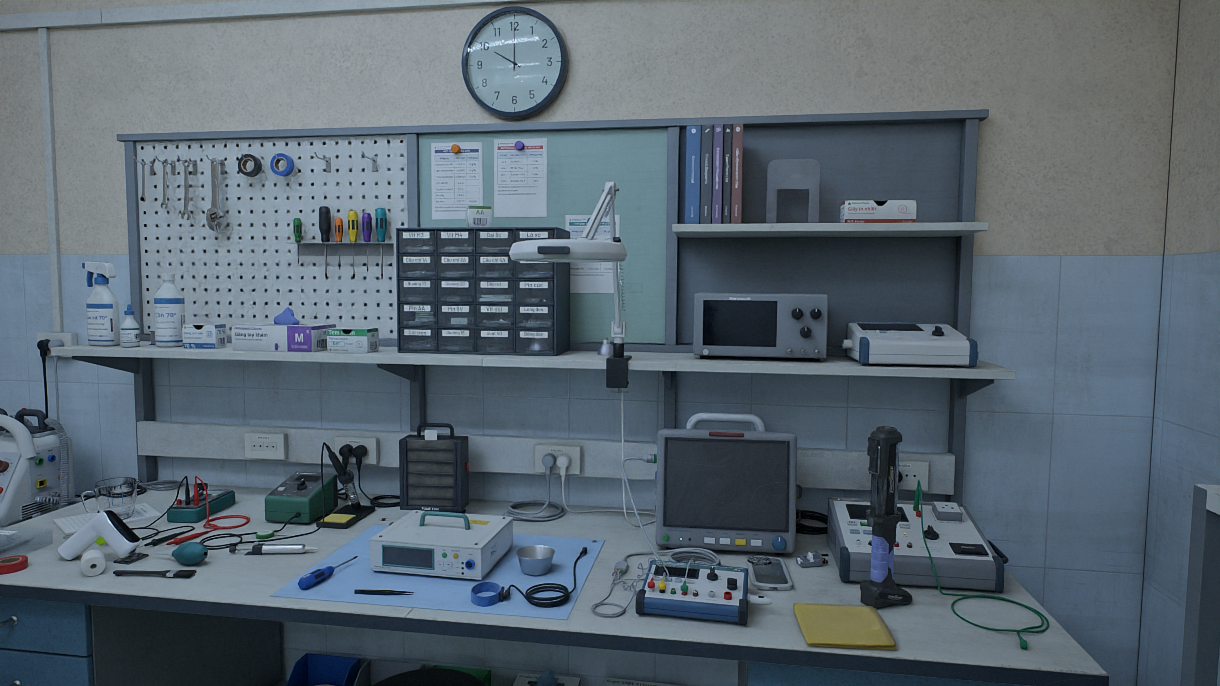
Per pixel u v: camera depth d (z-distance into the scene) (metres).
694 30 1.967
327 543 1.782
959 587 1.523
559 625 1.363
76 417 2.355
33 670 1.596
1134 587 1.892
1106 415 1.874
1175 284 1.775
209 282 2.206
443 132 2.045
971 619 1.399
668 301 1.979
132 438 2.328
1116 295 1.849
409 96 2.105
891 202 1.748
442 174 2.068
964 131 1.842
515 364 1.795
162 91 2.226
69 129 2.285
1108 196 1.837
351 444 2.098
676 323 1.984
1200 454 1.670
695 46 1.969
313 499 1.922
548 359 1.786
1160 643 1.808
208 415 2.279
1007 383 1.905
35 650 1.592
